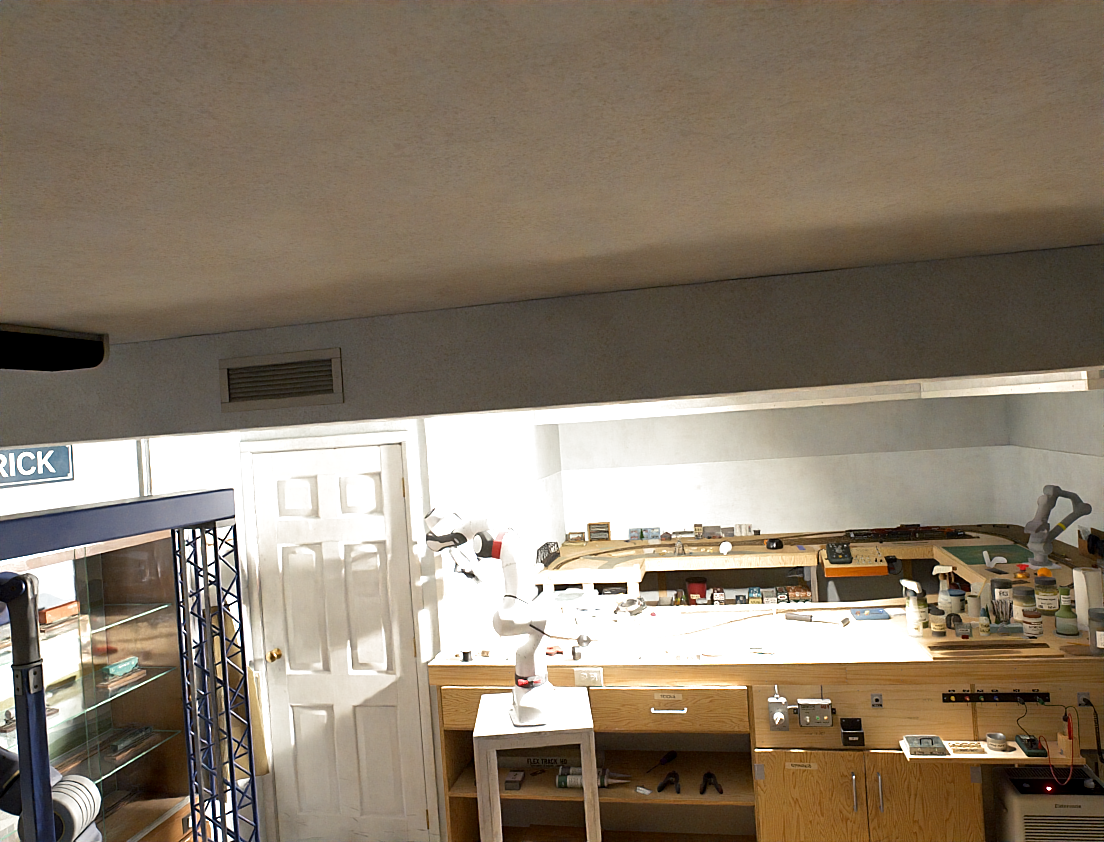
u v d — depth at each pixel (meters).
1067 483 4.714
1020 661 2.813
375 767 3.594
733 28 0.499
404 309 1.581
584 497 6.289
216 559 1.497
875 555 5.046
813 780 2.942
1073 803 2.730
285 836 3.683
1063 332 1.374
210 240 0.928
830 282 1.455
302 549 3.676
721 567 5.245
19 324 1.408
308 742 3.663
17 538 1.139
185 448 3.337
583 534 6.118
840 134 0.714
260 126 0.600
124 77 0.502
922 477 5.776
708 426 6.114
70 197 0.730
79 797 1.534
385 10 0.447
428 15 0.456
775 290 1.475
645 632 3.536
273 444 3.680
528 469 5.259
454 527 3.262
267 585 3.703
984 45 0.546
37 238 0.859
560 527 6.131
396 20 0.459
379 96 0.564
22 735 1.349
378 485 3.600
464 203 0.856
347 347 1.651
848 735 2.891
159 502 1.382
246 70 0.507
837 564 5.007
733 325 1.491
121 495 2.953
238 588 1.545
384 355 1.634
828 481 5.911
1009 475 5.587
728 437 6.083
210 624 1.504
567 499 6.317
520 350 1.575
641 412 5.374
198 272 1.097
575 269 1.286
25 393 1.820
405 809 3.561
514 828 3.649
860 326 1.444
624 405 5.411
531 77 0.551
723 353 1.494
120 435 1.766
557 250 1.131
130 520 1.323
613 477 6.242
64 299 1.212
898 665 2.898
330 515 3.637
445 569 3.570
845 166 0.814
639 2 0.459
